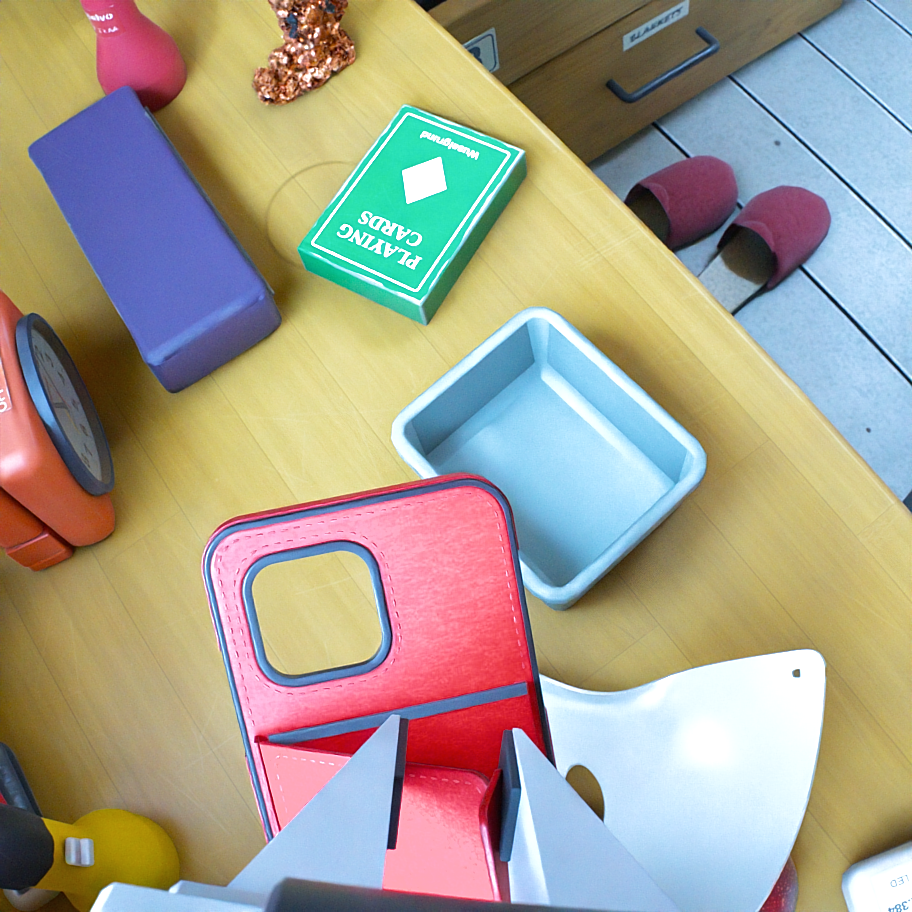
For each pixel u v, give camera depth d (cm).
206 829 43.6
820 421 47.4
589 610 45.4
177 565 48.0
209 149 56.5
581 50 121.6
